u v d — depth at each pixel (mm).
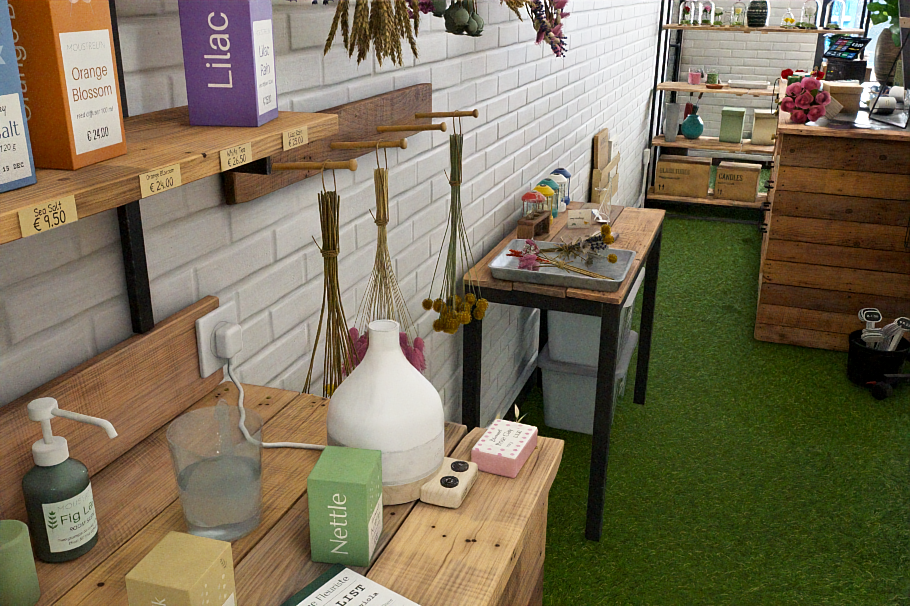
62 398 920
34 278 904
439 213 2050
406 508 933
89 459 972
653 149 6014
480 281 2178
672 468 2686
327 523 827
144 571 682
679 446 2829
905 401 3140
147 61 1020
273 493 957
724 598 2130
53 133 687
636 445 2822
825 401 3152
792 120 3431
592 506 2290
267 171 917
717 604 2104
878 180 3282
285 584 814
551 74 2930
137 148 788
